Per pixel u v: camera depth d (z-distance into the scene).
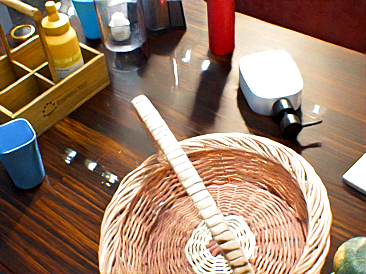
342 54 1.015
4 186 0.842
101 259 0.643
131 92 0.985
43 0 2.778
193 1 1.198
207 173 0.736
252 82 0.911
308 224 0.625
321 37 1.510
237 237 0.663
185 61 1.039
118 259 0.637
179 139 0.886
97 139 0.902
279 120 0.882
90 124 0.931
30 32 1.119
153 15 1.075
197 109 0.936
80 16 1.076
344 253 0.593
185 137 0.888
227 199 0.713
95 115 0.947
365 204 0.761
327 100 0.925
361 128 0.870
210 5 0.974
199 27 1.121
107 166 0.855
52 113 0.919
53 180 0.843
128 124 0.923
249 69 0.938
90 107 0.963
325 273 0.688
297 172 0.635
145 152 0.871
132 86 0.997
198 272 0.648
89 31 1.100
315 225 0.587
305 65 1.000
